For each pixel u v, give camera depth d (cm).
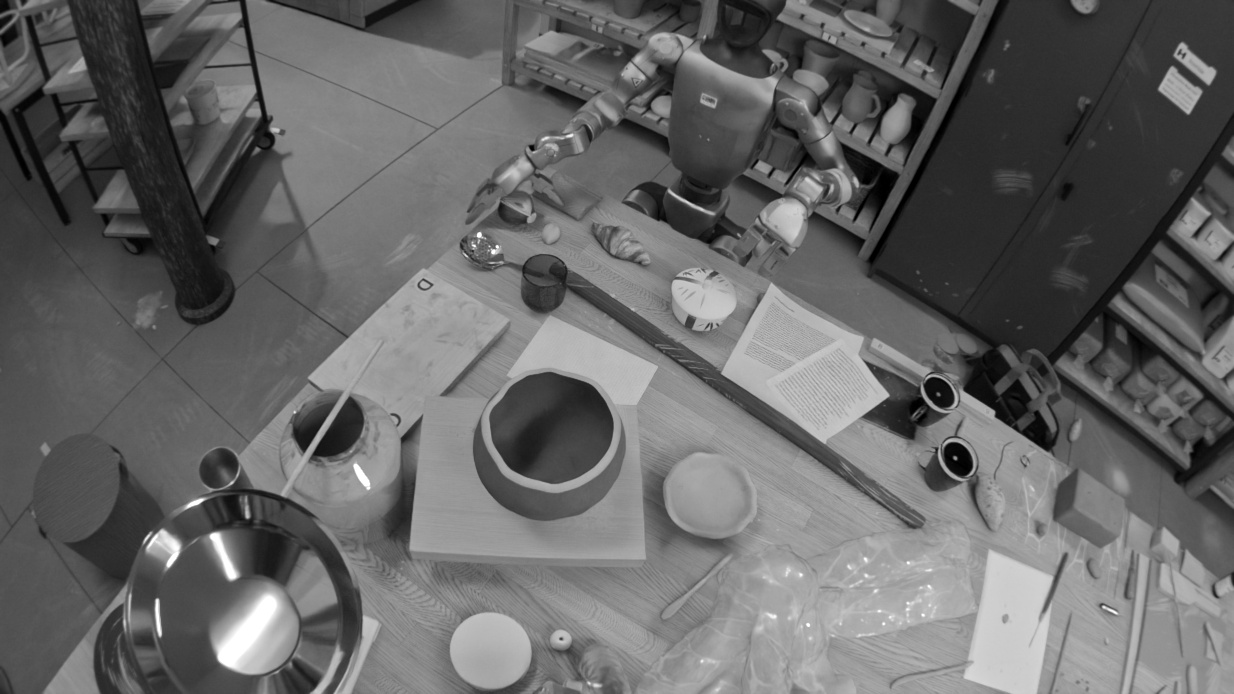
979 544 104.4
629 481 94.9
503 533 88.5
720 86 121.5
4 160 246.6
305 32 317.8
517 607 92.1
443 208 246.5
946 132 191.8
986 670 90.8
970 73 190.5
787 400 116.7
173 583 59.6
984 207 199.5
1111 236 173.4
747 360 121.2
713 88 122.3
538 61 282.0
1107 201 167.1
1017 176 184.1
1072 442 219.1
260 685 56.9
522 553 87.2
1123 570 102.6
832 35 200.2
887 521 105.6
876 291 248.7
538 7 256.3
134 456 175.1
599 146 277.1
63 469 135.5
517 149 270.4
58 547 153.0
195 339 201.9
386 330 113.9
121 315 203.1
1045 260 196.4
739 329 125.1
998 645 93.4
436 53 310.0
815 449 109.1
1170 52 121.6
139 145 146.7
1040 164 175.9
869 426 116.1
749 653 82.1
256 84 229.1
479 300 122.1
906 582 97.5
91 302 204.4
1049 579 101.0
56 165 225.2
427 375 109.9
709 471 105.8
